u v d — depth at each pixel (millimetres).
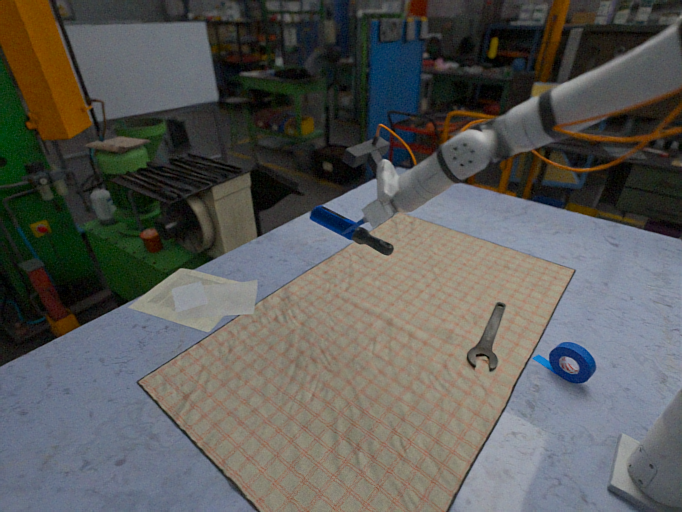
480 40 6623
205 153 4992
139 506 645
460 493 661
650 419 780
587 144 2413
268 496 657
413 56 3729
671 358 915
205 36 3606
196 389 842
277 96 7147
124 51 3158
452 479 680
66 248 2261
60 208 2169
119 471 694
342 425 769
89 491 665
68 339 972
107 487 671
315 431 758
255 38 6425
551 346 949
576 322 1021
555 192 3910
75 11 9525
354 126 6128
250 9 6599
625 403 811
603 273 1210
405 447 730
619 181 2902
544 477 684
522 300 1097
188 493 662
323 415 788
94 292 2482
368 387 846
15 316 2308
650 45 438
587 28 2379
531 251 1320
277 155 4918
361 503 647
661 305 1079
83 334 987
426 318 1033
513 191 3726
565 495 658
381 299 1102
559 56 4567
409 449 727
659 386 848
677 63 424
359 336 978
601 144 2412
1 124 1848
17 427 767
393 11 8133
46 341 2166
